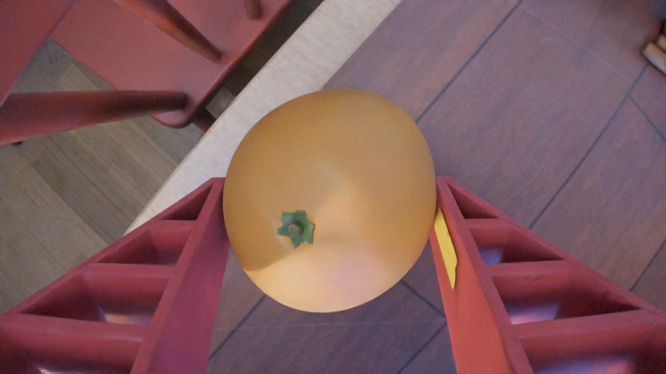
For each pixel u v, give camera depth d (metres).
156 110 0.377
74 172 0.923
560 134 0.226
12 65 0.133
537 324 0.060
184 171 0.221
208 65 0.483
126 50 0.479
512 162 0.225
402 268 0.086
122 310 0.075
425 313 0.226
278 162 0.076
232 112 0.221
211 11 0.481
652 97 0.227
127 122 0.924
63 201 0.923
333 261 0.075
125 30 0.478
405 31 0.221
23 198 0.919
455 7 0.222
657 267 0.231
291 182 0.075
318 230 0.075
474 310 0.070
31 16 0.126
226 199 0.087
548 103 0.225
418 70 0.222
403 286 0.225
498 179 0.225
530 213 0.226
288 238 0.076
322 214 0.074
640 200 0.229
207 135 0.221
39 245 0.924
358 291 0.082
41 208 0.921
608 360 0.064
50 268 0.926
